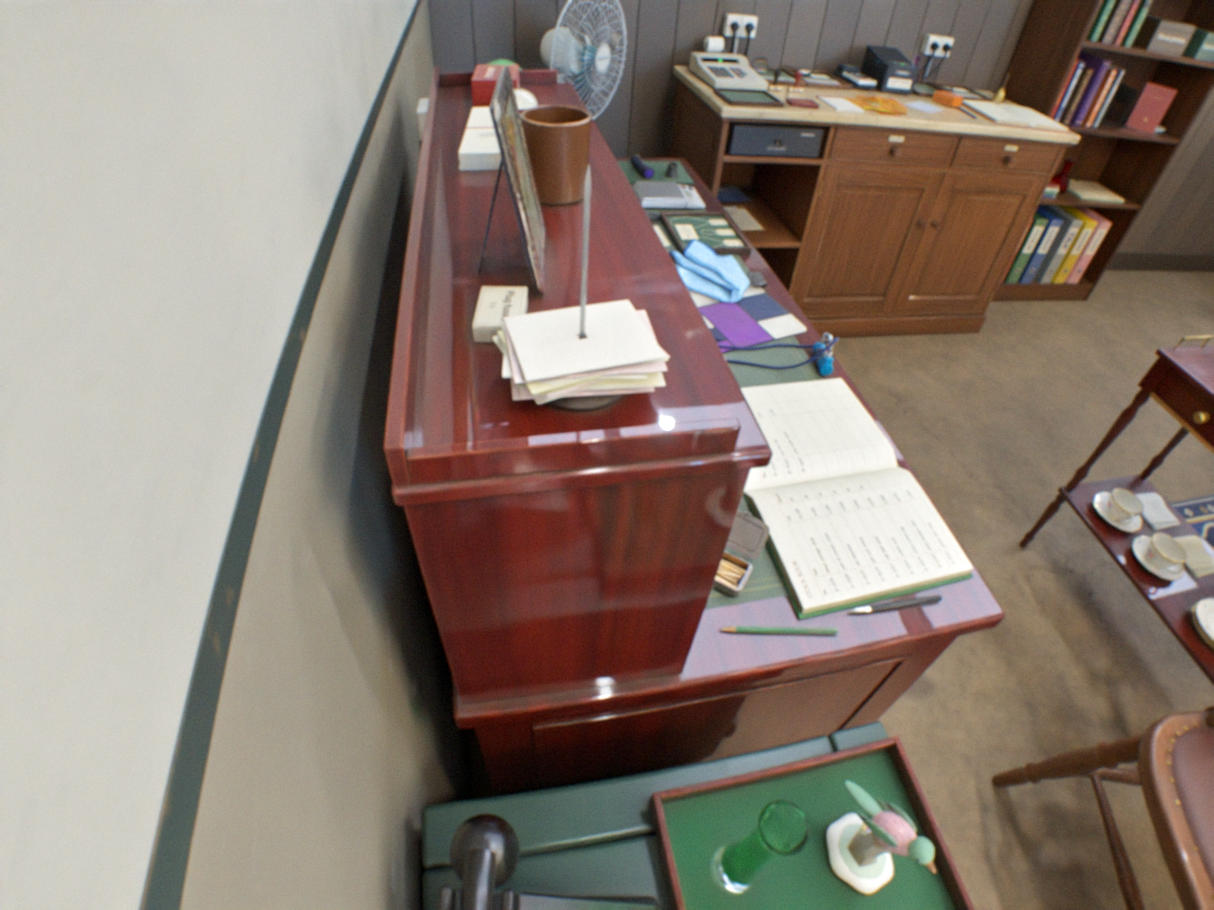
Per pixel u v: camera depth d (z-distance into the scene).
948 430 2.146
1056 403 2.303
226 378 0.290
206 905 0.206
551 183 0.667
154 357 0.222
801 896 0.519
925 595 0.756
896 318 2.498
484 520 0.430
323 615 0.412
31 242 0.155
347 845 0.387
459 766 1.092
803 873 0.533
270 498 0.336
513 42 2.032
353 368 0.581
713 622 0.723
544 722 0.720
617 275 0.581
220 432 0.279
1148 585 1.370
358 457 0.574
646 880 0.533
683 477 0.436
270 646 0.311
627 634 0.585
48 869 0.137
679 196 1.522
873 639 0.710
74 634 0.162
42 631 0.149
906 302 2.456
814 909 0.511
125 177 0.204
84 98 0.179
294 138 0.419
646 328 0.451
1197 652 1.237
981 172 2.072
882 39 2.205
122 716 0.179
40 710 0.144
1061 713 1.398
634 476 0.413
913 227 2.200
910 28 2.186
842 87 2.074
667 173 1.669
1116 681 1.458
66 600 0.160
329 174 0.523
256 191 0.341
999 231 2.276
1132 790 1.259
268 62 0.364
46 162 0.161
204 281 0.270
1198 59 2.121
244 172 0.323
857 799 0.516
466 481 0.393
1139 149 2.537
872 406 2.217
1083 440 2.150
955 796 1.262
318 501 0.431
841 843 0.540
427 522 0.421
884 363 2.415
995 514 1.868
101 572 0.178
